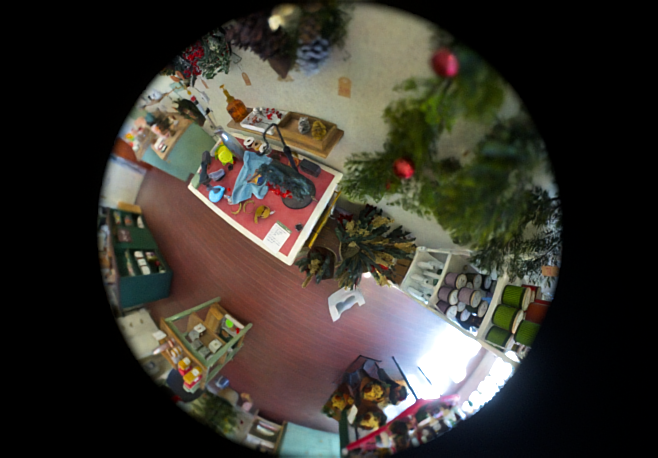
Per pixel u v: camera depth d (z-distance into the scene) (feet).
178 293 4.077
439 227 1.946
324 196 2.043
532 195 0.325
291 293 4.183
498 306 0.722
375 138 1.180
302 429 2.836
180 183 4.780
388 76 0.536
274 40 0.330
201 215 4.531
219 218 4.503
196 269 4.248
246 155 2.020
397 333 3.955
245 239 4.401
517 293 0.564
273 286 4.209
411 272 2.898
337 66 0.595
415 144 0.682
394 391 2.090
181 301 4.030
